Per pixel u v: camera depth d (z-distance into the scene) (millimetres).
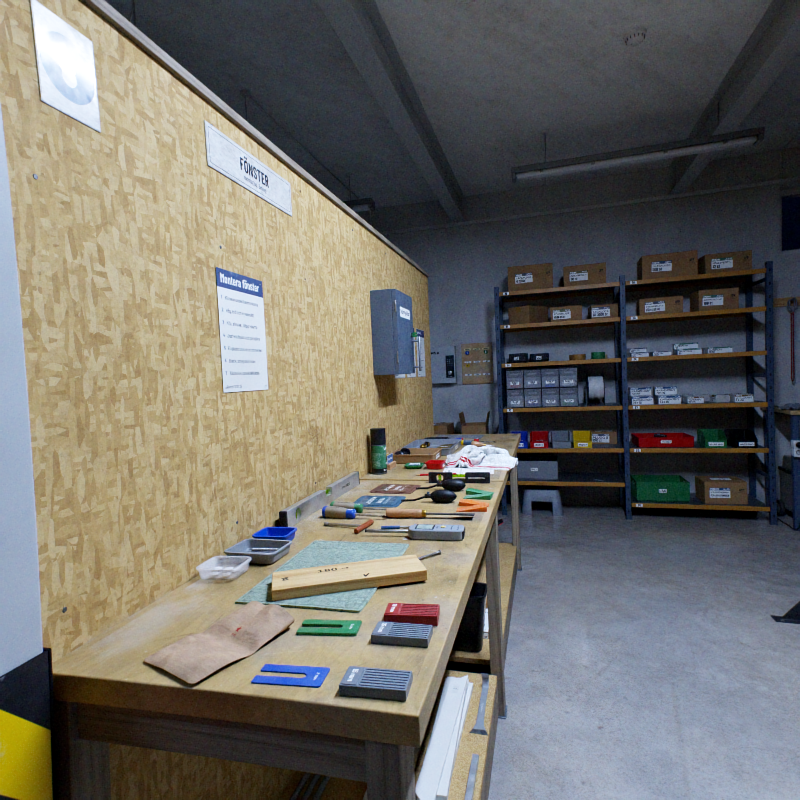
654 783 1680
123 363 972
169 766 1065
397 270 2829
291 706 694
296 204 1679
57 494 838
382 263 2565
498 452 2416
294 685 722
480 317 5154
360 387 2201
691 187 4630
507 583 2829
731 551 3649
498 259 5083
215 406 1233
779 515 4434
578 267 4541
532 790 1664
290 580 1028
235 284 1327
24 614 753
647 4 2588
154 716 778
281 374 1544
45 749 776
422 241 5268
